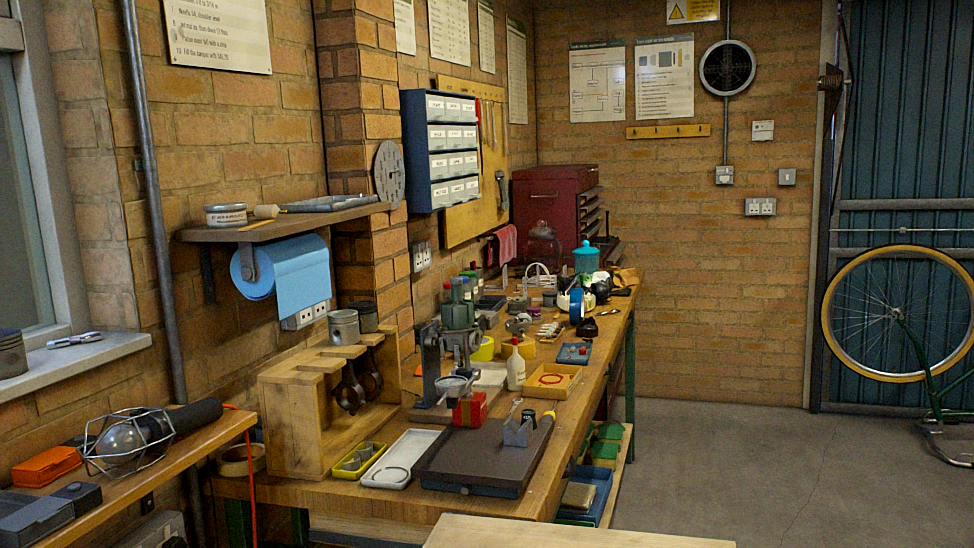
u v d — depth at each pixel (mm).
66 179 1121
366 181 1680
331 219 1384
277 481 1251
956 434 3330
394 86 1822
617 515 2747
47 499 835
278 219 1333
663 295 3814
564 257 3180
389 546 1285
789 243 3571
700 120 3580
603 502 2419
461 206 2568
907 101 3278
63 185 1116
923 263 3393
